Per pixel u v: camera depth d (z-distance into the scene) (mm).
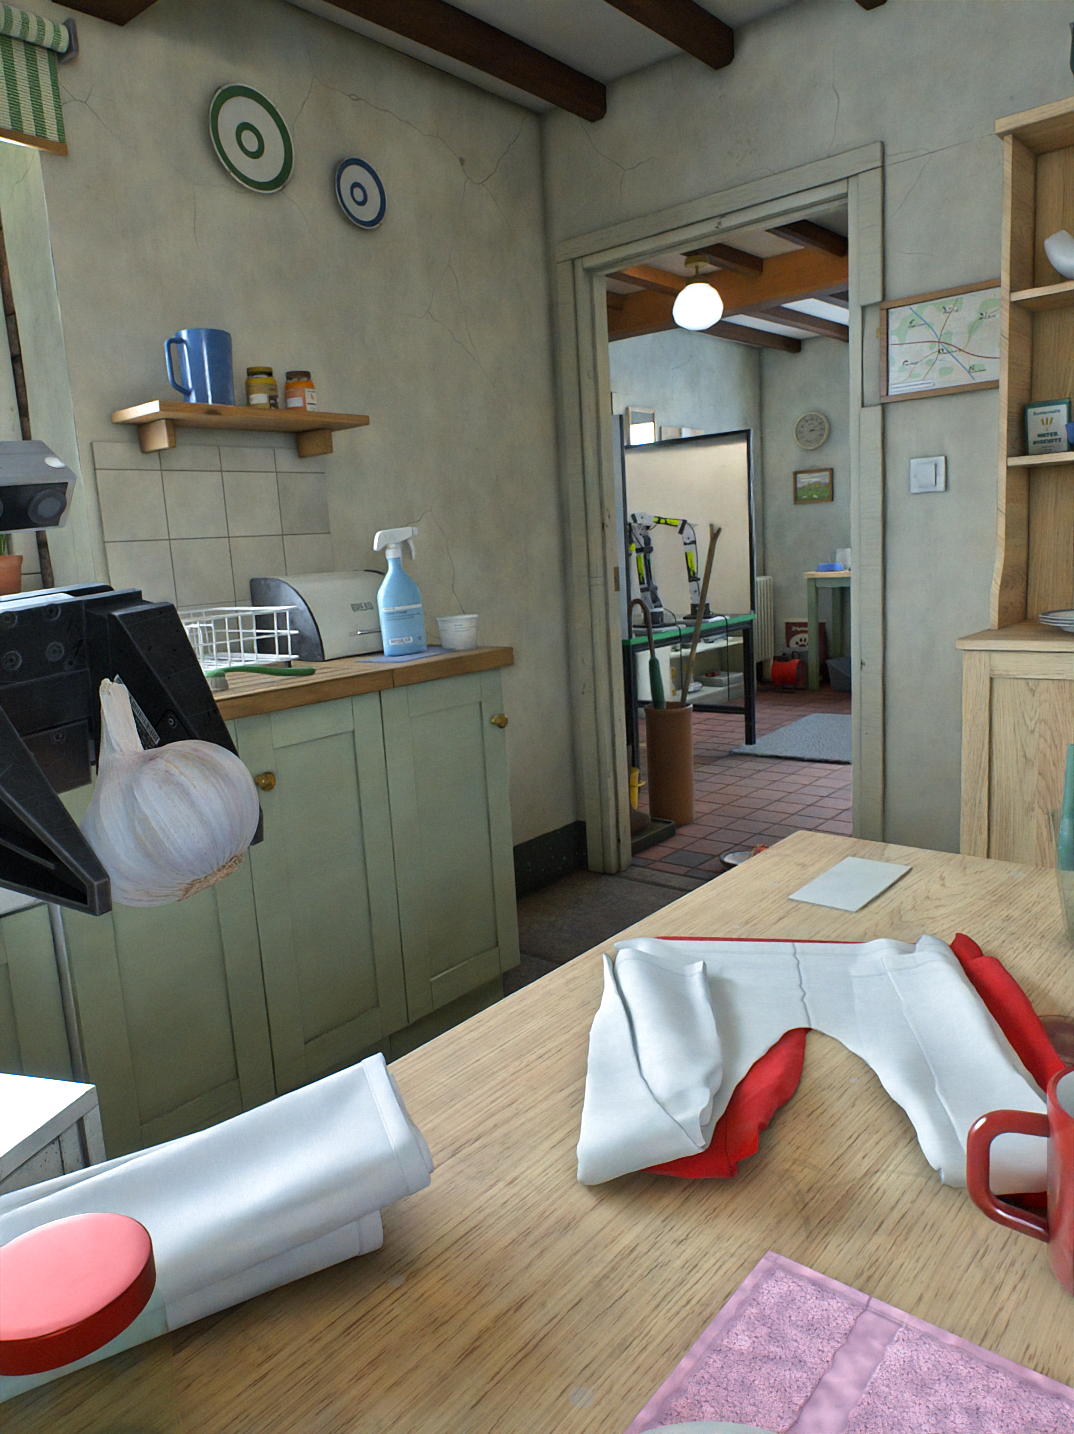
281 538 2434
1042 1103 574
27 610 342
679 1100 590
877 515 2571
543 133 3069
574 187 3030
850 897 979
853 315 2541
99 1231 400
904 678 2612
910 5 2339
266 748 1762
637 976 768
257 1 2304
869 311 2519
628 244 2936
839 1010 748
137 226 2119
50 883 298
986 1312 462
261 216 2345
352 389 2583
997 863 1056
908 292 2448
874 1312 460
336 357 2534
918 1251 503
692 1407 416
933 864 1065
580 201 3025
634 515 4811
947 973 739
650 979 765
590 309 3096
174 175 2178
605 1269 504
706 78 2696
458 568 2920
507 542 3079
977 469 2411
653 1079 636
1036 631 2128
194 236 2218
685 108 2749
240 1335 475
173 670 349
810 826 3777
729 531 5125
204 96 2219
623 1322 469
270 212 2363
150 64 2117
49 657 354
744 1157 560
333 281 2516
